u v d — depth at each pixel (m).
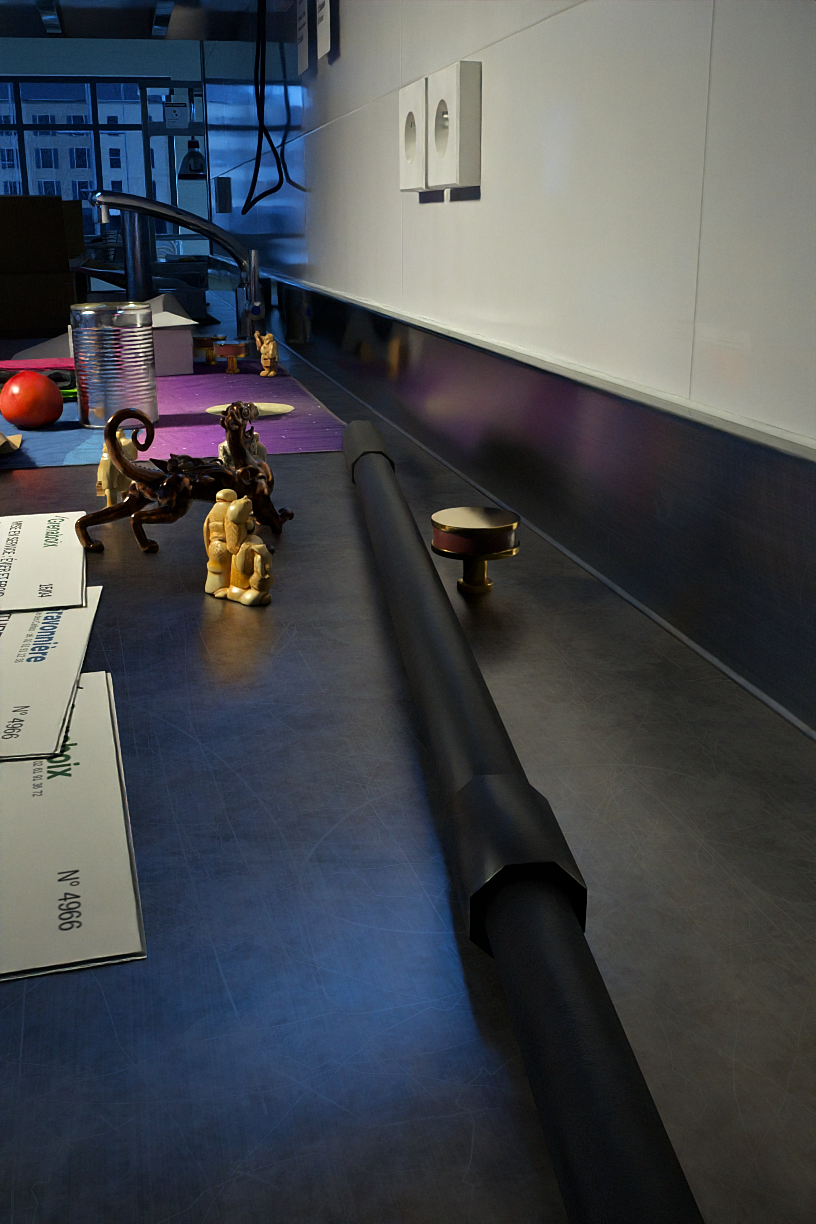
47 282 2.115
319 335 1.463
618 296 0.619
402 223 1.075
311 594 0.599
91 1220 0.221
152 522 0.672
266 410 1.177
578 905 0.295
